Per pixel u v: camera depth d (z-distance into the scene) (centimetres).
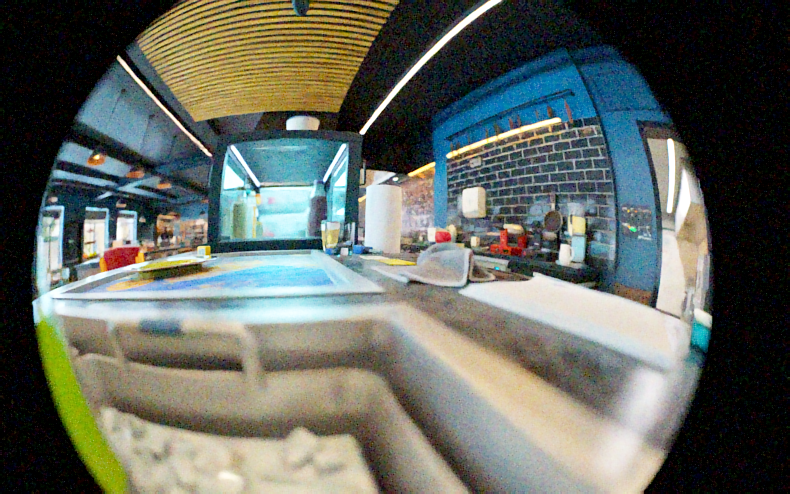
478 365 8.5
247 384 11.2
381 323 14.8
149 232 673.5
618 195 86.9
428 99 256.1
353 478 8.6
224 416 10.9
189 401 10.0
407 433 8.5
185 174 471.7
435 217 338.6
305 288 21.3
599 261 110.5
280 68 139.6
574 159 114.8
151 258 211.2
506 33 82.5
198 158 379.9
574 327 11.1
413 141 395.1
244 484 6.7
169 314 11.6
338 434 13.5
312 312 14.9
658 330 6.5
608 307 14.2
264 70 136.0
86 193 195.3
